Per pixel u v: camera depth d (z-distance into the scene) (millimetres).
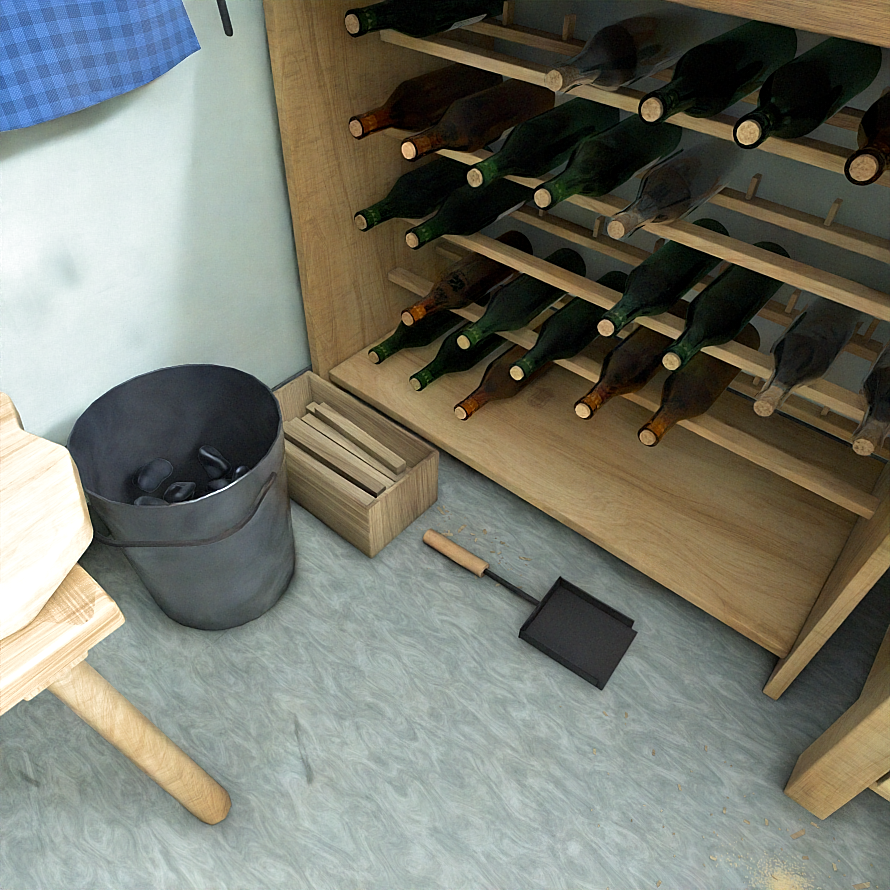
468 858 770
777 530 1017
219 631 961
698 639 974
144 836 775
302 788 817
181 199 899
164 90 813
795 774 819
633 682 925
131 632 955
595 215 1241
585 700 905
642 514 1032
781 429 1175
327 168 1019
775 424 1184
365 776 829
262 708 885
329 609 991
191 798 730
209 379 921
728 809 814
